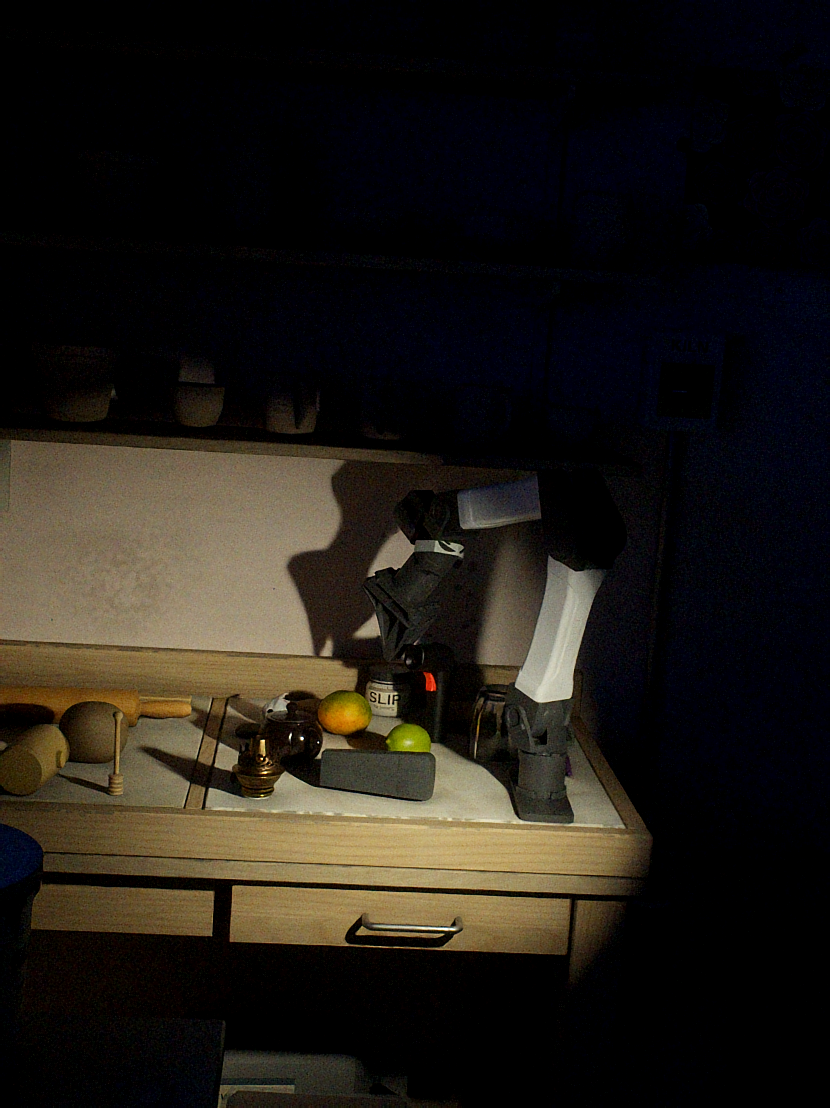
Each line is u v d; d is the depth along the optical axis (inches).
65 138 97.55
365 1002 107.55
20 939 52.19
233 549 102.16
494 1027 108.36
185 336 99.86
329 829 79.74
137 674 101.58
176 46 87.63
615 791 87.87
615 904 82.06
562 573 81.43
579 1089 83.57
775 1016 109.39
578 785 88.25
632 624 104.43
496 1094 105.28
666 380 99.00
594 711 105.22
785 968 98.65
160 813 79.30
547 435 102.13
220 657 101.71
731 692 105.54
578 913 82.02
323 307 100.05
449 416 101.58
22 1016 58.35
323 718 94.49
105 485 101.05
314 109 98.11
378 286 100.04
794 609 104.88
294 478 101.66
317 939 81.37
